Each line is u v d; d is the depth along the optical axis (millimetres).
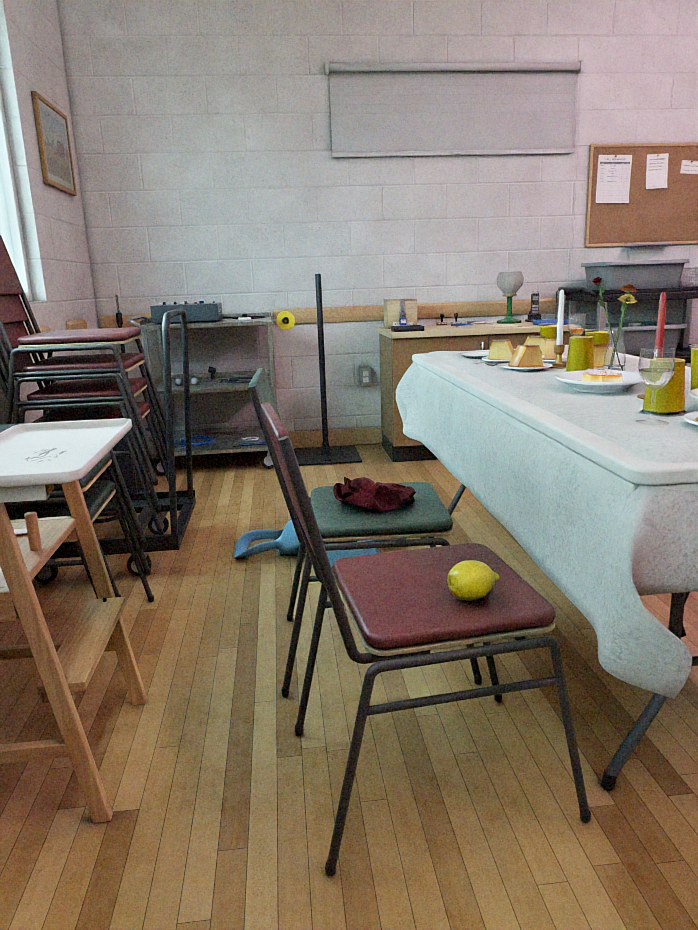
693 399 1618
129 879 1241
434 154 4051
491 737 1589
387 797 1416
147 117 3859
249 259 4114
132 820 1379
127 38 3750
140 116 3854
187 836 1334
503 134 4073
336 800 1413
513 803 1388
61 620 2226
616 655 1046
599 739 1569
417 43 3913
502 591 1316
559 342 2235
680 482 1076
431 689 1782
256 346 4250
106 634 1498
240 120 3915
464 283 4290
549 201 4218
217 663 1941
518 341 3836
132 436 2425
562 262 4323
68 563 1839
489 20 3923
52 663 1277
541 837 1302
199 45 3796
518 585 1339
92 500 1975
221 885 1222
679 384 1431
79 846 1319
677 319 4501
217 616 2216
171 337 4180
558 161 4164
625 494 1107
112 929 1146
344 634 1158
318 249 4142
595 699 1717
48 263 3270
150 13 3732
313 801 1412
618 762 1399
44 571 2489
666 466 1079
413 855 1271
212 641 2062
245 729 1648
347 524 1707
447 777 1467
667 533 1072
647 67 4081
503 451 1650
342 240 4144
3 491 1174
